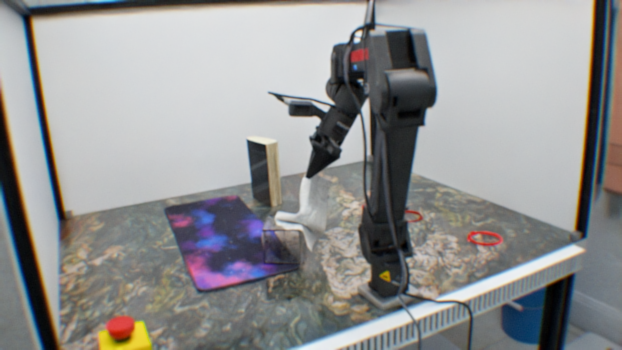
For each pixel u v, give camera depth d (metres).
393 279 0.831
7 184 0.517
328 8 1.553
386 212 0.804
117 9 1.276
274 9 1.474
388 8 1.543
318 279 0.941
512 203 1.220
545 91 1.076
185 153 1.449
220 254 1.059
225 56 1.439
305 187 0.995
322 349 0.736
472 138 1.311
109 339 0.682
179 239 1.146
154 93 1.370
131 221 1.281
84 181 1.334
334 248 1.070
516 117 1.164
